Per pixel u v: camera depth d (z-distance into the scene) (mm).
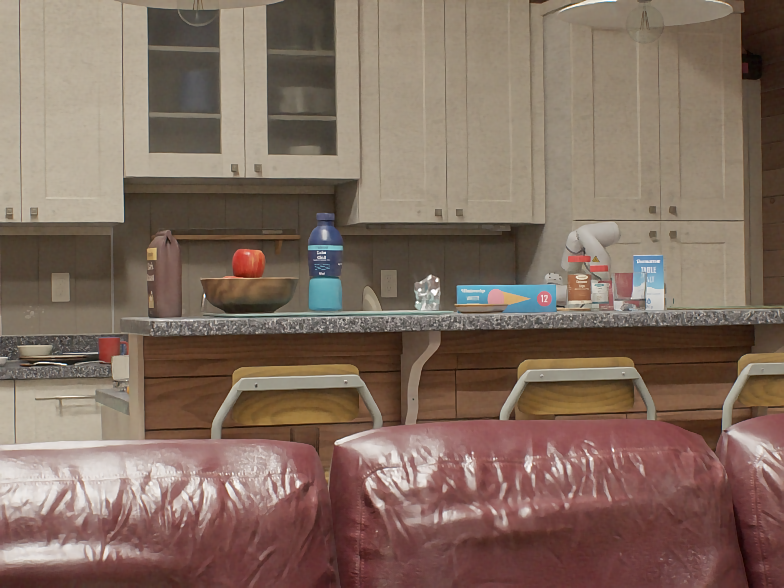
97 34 6268
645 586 2337
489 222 6749
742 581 2426
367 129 6590
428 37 6670
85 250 6586
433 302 3774
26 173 6180
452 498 2314
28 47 6183
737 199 6795
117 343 6131
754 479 2513
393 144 6631
